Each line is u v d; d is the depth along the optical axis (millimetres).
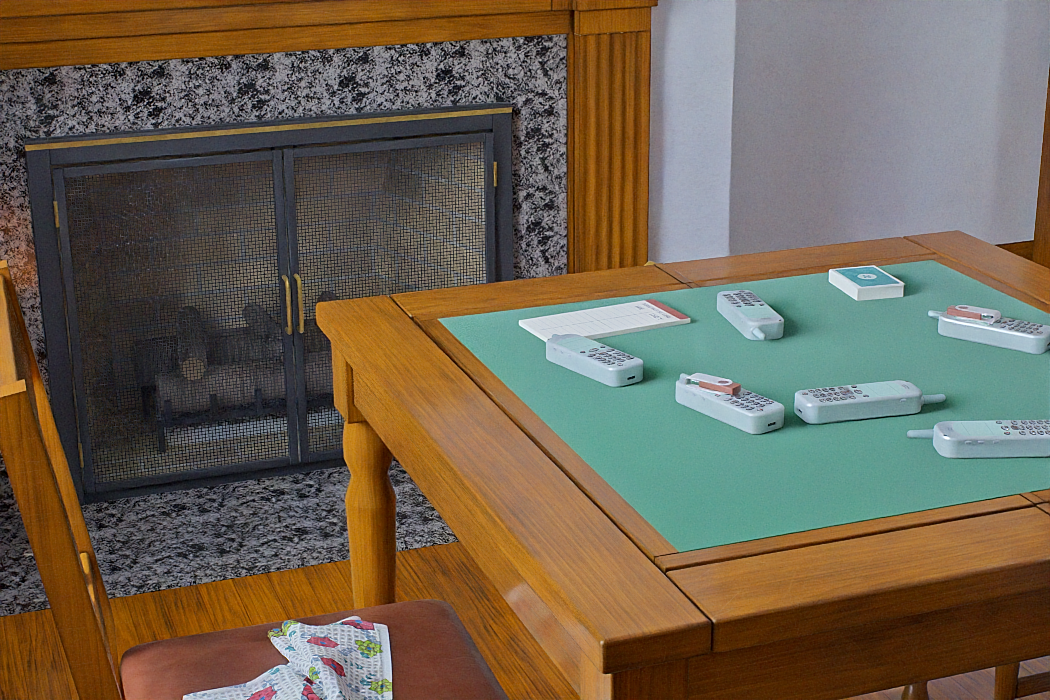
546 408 1837
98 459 3645
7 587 3117
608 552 1503
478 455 1714
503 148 3534
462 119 3484
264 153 3348
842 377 1920
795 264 2347
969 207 4629
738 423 1772
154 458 3468
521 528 1551
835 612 1423
